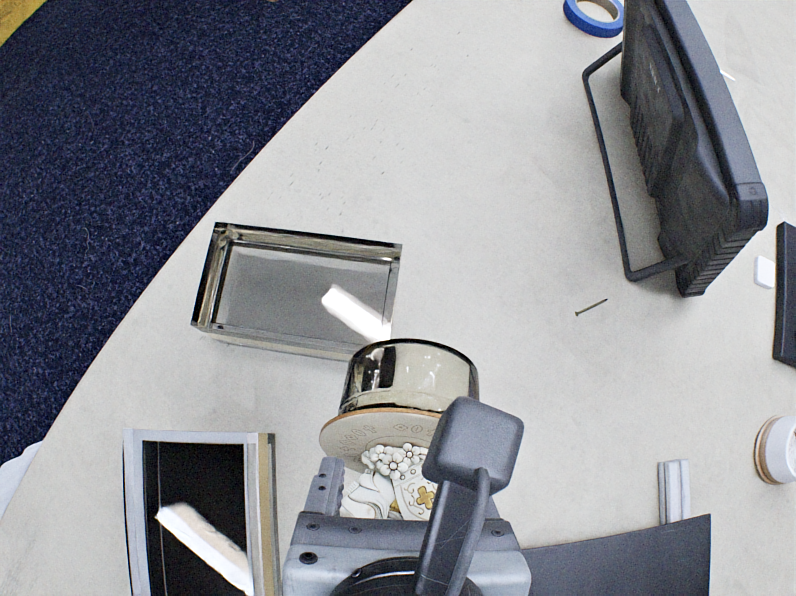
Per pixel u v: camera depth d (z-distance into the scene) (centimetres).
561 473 56.0
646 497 55.1
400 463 23.5
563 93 70.4
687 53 40.7
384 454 24.1
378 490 23.6
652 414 57.9
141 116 164.9
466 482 11.5
